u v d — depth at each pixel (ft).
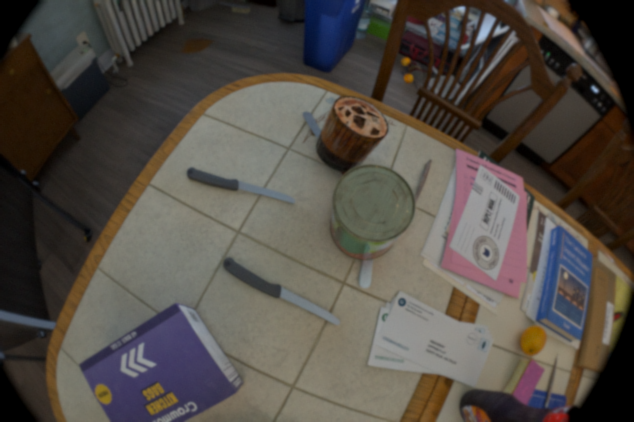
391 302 1.641
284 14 6.411
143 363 1.110
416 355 1.513
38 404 2.747
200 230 1.735
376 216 1.410
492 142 5.506
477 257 1.742
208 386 1.108
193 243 1.700
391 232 1.378
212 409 1.337
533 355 1.395
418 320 1.595
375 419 1.371
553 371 1.446
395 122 2.172
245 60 5.801
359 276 1.685
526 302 1.668
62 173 4.484
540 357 1.515
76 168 4.547
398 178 1.476
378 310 1.629
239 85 2.206
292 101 2.169
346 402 1.410
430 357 1.509
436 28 5.630
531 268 1.773
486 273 1.703
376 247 1.461
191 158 1.920
